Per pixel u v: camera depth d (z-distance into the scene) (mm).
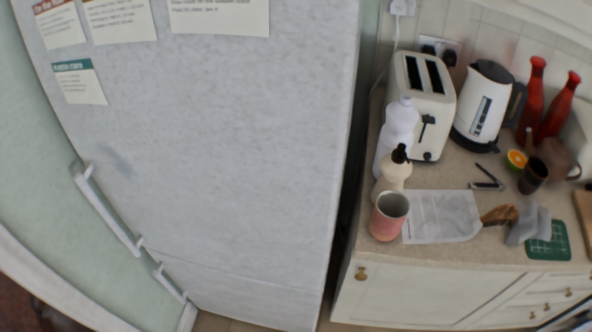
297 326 1157
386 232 603
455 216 671
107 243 748
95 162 575
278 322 1167
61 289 534
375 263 735
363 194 727
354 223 859
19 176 436
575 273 641
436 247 622
